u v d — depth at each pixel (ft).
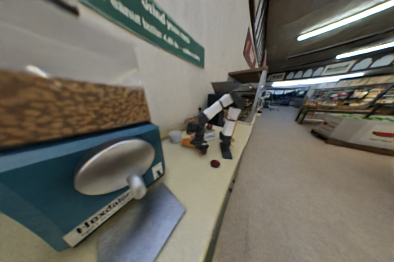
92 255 0.835
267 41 13.450
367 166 6.143
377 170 5.920
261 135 9.579
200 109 3.720
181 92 2.773
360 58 22.964
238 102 1.577
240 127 3.730
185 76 2.755
